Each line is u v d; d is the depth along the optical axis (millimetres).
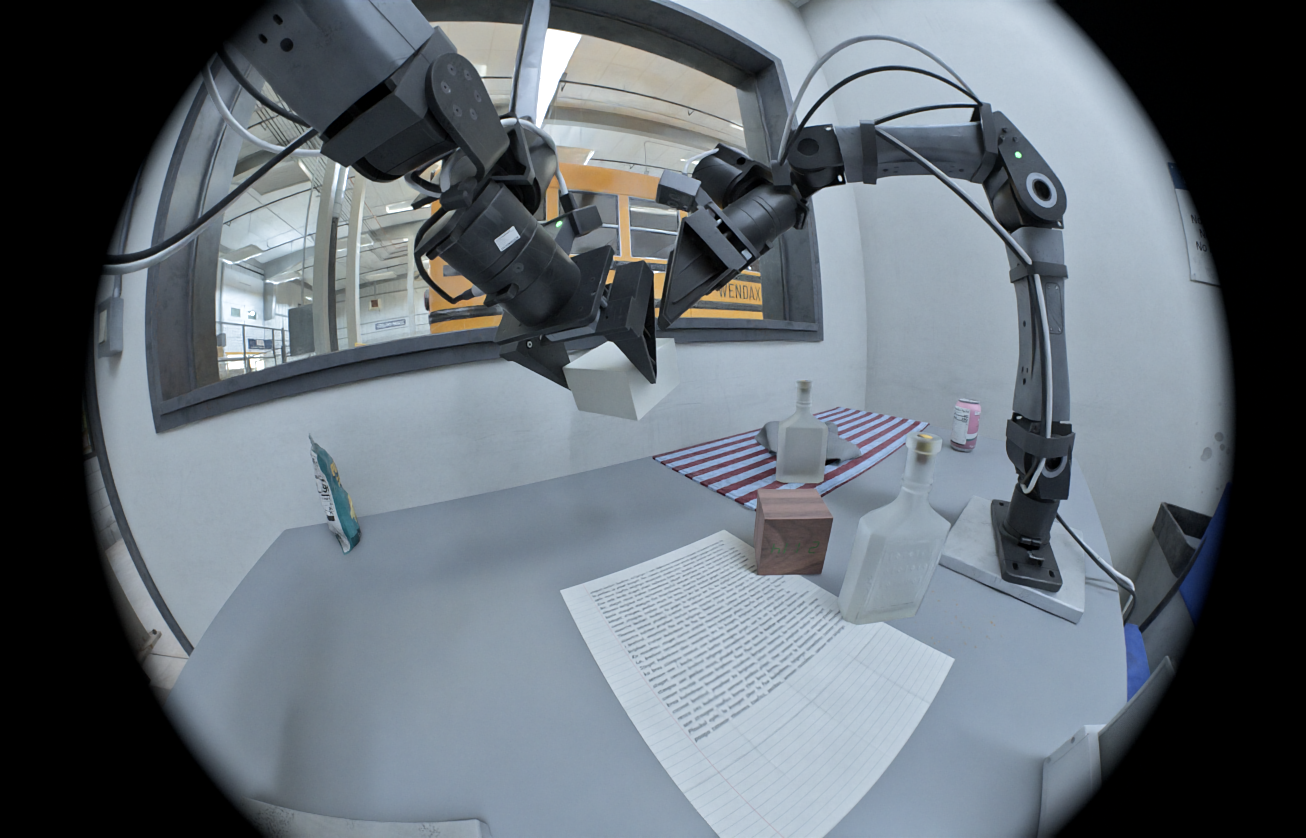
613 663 208
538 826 78
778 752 124
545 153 190
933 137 172
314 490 371
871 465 531
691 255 287
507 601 274
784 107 754
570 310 216
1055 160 296
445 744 118
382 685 146
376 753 89
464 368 499
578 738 143
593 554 359
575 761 126
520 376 552
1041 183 116
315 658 140
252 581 185
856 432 736
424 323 15086
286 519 337
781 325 832
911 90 598
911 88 593
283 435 329
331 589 233
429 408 477
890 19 452
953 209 695
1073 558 151
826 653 194
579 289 221
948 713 106
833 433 631
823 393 1027
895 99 672
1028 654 109
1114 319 302
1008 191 150
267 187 2098
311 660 136
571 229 239
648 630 243
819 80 839
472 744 124
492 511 462
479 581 300
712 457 648
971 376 801
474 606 261
